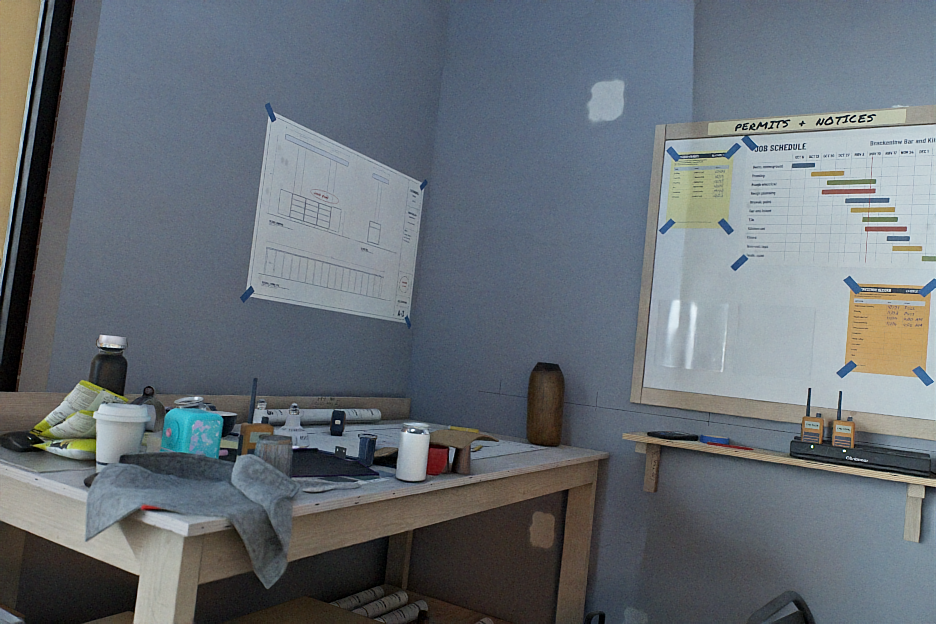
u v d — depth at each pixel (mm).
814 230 2347
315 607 1892
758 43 2518
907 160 2234
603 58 2810
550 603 2679
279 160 2394
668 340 2549
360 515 1431
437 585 2929
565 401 2736
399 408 2997
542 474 2183
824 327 2303
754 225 2443
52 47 1872
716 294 2483
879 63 2318
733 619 2359
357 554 2884
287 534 1169
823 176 2351
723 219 2496
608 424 2642
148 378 2022
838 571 2223
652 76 2701
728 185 2501
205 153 2141
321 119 2555
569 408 2725
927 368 2151
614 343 2664
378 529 1486
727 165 2510
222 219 2209
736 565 2372
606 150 2762
